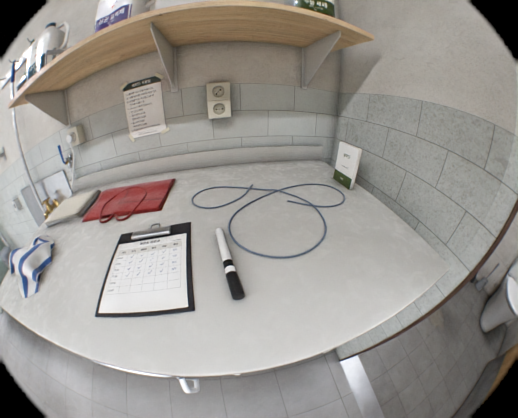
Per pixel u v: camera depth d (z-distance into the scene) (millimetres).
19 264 104
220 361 133
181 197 422
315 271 236
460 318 564
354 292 199
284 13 212
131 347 126
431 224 288
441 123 210
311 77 453
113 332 134
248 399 517
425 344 560
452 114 173
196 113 509
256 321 176
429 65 168
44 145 338
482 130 112
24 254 124
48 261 186
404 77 256
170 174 566
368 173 503
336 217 346
